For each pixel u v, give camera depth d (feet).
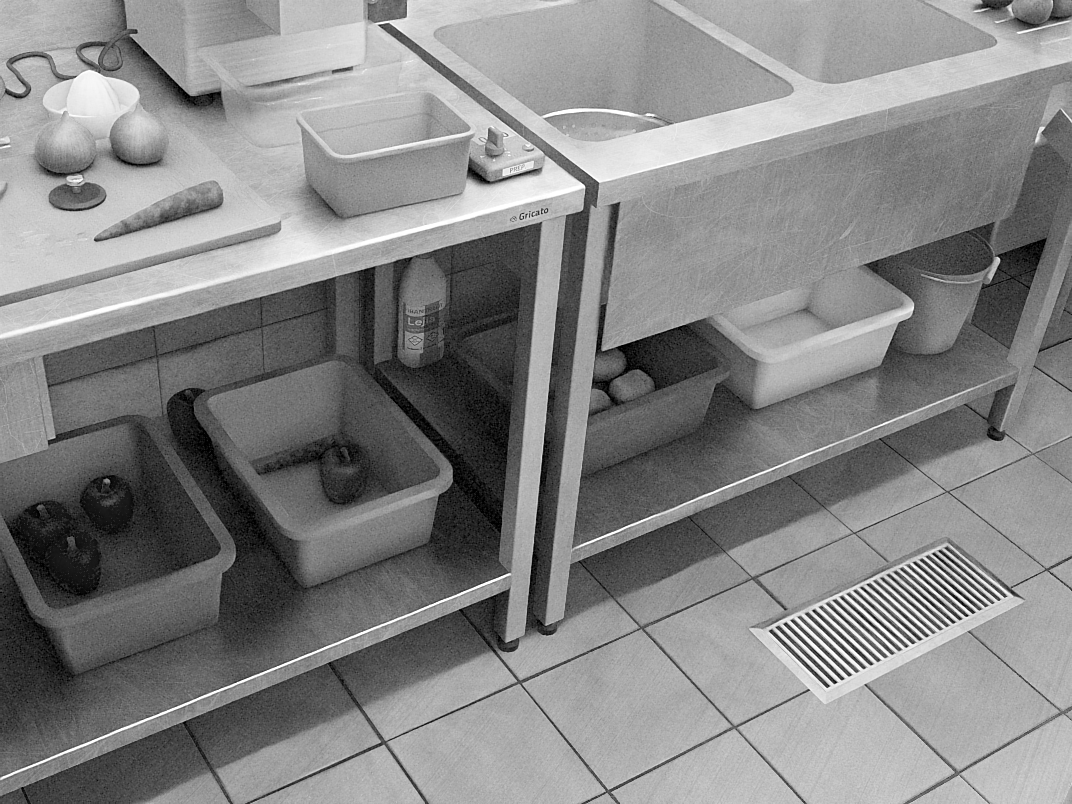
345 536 7.342
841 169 7.260
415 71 7.077
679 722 7.741
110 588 7.340
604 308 9.091
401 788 7.266
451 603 7.506
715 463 8.524
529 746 7.536
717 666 8.082
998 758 7.696
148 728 6.740
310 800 7.169
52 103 6.378
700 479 8.396
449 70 7.140
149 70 6.871
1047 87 7.895
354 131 6.152
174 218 5.688
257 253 5.638
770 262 7.352
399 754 7.430
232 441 7.593
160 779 7.200
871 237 7.746
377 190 5.885
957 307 9.345
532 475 7.290
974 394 9.385
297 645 7.141
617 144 6.606
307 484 8.091
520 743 7.547
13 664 6.913
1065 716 7.968
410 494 7.358
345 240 5.763
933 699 7.998
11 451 5.466
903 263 9.203
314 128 6.046
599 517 8.066
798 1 8.902
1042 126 9.723
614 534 7.985
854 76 8.939
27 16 6.802
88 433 7.560
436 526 7.909
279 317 8.789
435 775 7.341
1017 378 9.590
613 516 8.081
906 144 7.470
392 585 7.522
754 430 8.808
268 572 7.532
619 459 8.435
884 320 8.997
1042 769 7.657
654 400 8.151
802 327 9.739
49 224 5.605
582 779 7.391
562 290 7.128
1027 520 9.288
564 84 8.207
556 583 7.921
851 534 9.069
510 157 6.247
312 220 5.869
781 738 7.699
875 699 7.969
